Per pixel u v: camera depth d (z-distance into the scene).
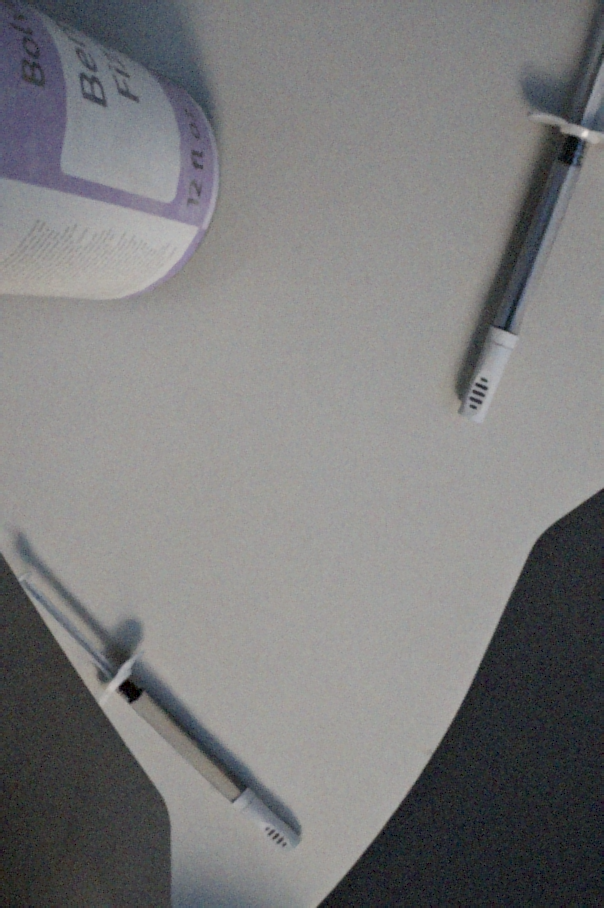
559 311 0.202
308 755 0.243
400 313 0.216
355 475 0.226
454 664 0.223
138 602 0.257
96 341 0.250
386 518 0.225
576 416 0.204
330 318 0.223
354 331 0.221
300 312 0.226
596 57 0.184
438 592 0.222
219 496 0.242
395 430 0.221
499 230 0.204
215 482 0.242
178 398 0.242
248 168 0.225
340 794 0.241
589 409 0.202
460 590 0.220
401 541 0.224
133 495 0.252
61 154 0.154
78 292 0.205
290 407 0.230
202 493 0.244
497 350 0.201
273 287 0.228
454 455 0.216
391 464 0.222
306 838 0.247
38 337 0.257
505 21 0.195
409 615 0.226
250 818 0.245
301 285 0.225
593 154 0.193
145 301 0.242
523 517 0.212
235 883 0.259
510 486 0.212
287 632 0.240
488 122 0.201
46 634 0.112
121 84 0.173
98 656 0.258
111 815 0.111
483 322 0.209
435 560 0.222
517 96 0.198
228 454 0.239
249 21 0.219
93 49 0.169
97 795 0.109
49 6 0.241
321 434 0.228
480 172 0.204
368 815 0.239
